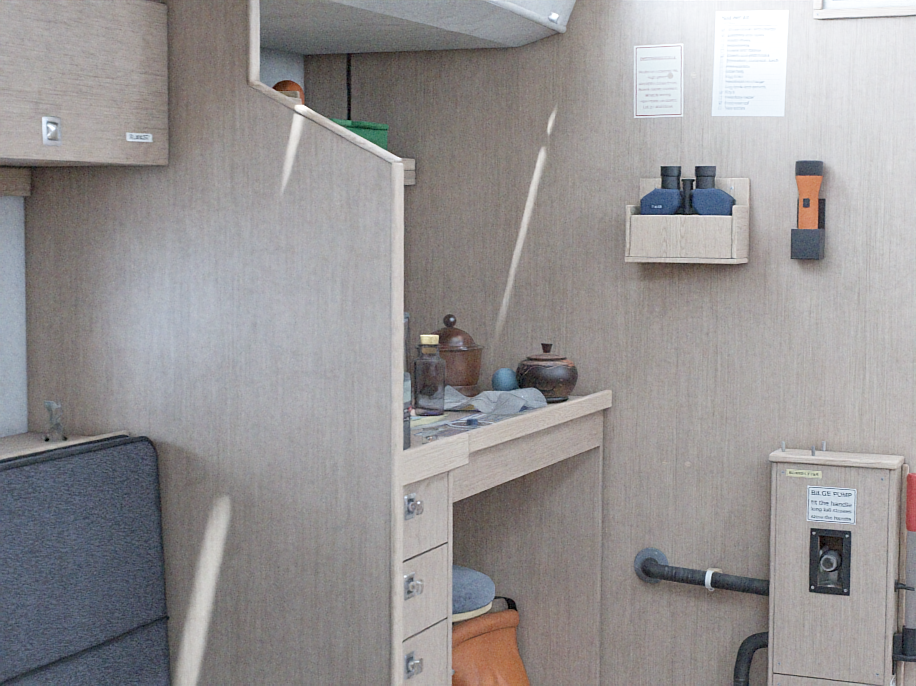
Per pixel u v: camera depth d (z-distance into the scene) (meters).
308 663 2.554
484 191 3.624
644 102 3.465
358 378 2.484
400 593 2.495
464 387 3.510
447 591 2.832
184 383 2.608
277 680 2.578
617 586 3.565
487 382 3.653
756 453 3.422
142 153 2.521
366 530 2.497
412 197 3.694
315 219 2.495
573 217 3.546
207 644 2.625
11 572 2.277
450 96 3.640
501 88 3.591
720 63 3.395
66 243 2.680
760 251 3.390
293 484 2.542
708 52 3.404
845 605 3.284
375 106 3.715
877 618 3.261
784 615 3.335
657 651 3.539
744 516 3.442
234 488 2.585
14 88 2.244
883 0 3.253
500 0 3.140
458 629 3.455
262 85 2.518
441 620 2.823
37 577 2.327
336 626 2.529
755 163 3.381
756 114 3.373
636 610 3.551
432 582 2.772
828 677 3.308
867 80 3.280
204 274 2.580
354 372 2.486
